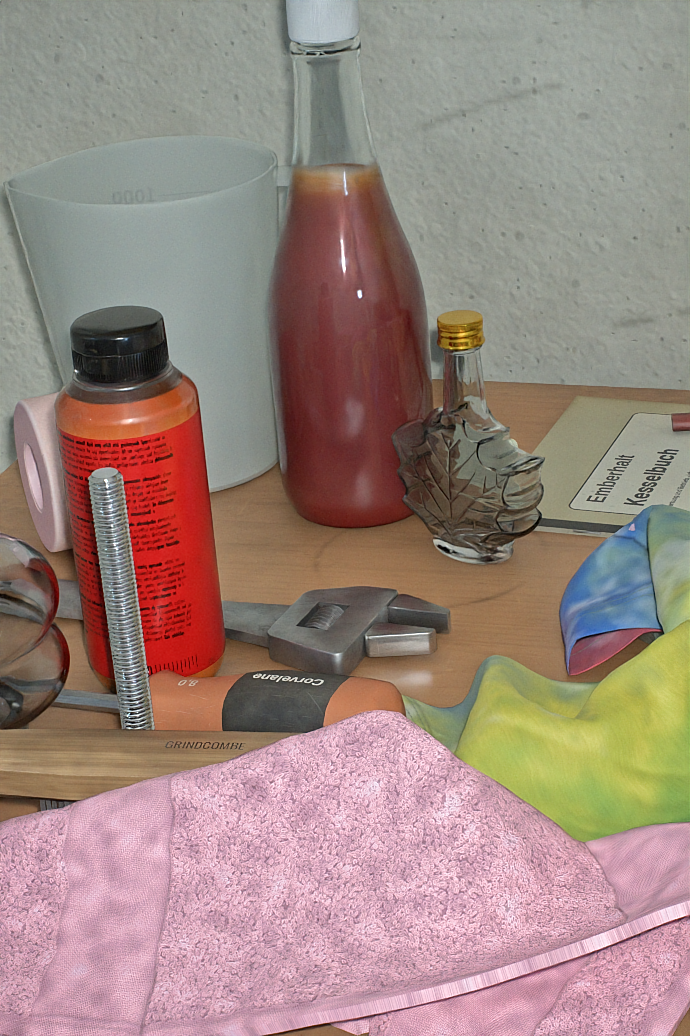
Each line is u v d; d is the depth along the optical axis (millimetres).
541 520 995
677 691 792
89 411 825
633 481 1023
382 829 696
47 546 1006
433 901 679
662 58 1078
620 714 779
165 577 848
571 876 700
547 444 1070
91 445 827
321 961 678
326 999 660
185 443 836
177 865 718
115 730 769
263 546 999
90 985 699
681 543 855
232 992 681
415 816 693
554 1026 658
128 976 698
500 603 931
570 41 1089
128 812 727
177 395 832
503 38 1098
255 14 1132
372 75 1127
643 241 1120
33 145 1201
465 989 645
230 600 952
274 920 695
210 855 716
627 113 1095
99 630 864
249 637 907
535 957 644
